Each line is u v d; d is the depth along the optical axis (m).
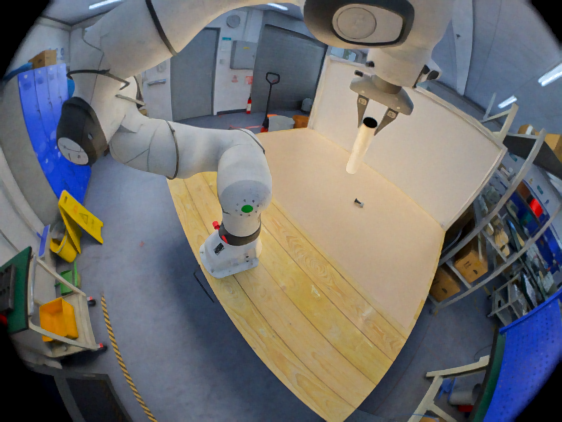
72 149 0.108
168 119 2.974
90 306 0.645
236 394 0.652
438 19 0.067
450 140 0.757
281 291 0.518
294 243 0.662
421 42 0.106
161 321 0.872
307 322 0.457
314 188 0.929
